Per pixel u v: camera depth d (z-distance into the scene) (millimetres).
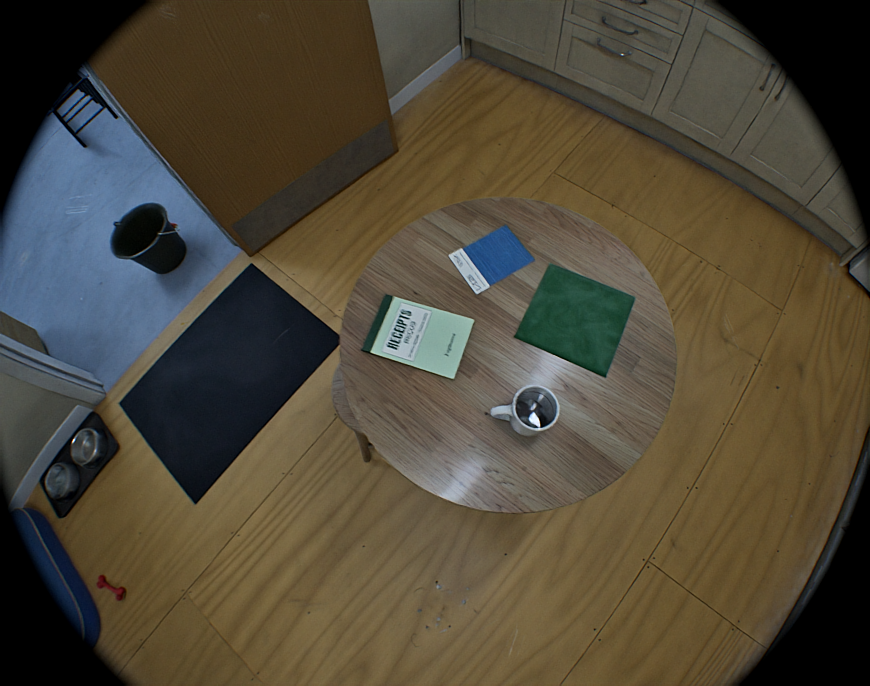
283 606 1333
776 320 1528
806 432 1362
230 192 1532
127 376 1709
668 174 1827
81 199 2178
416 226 940
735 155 1618
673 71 1524
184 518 1468
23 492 1506
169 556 1420
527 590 1290
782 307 1544
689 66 1459
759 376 1457
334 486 1467
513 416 688
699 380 1477
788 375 1445
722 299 1582
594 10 1539
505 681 1195
